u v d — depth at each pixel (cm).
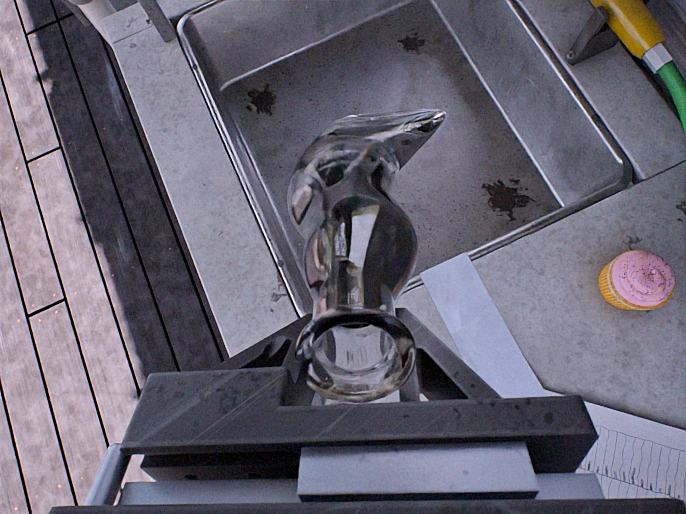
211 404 8.3
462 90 67.5
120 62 56.5
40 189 156.3
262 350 11.0
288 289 47.8
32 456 134.6
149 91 55.1
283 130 68.5
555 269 45.6
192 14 57.5
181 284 143.5
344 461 7.4
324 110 68.7
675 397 41.9
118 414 135.3
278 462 8.3
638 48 43.3
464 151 65.1
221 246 49.4
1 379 141.2
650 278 39.3
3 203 156.3
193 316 140.6
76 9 72.0
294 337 11.6
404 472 7.1
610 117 49.0
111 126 160.0
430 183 64.4
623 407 42.0
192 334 139.2
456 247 61.8
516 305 45.1
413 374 11.1
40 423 136.8
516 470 6.9
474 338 44.7
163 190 152.0
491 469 7.0
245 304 47.6
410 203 63.9
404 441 7.4
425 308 45.8
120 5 73.9
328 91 69.5
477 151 64.9
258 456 8.5
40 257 150.1
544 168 62.3
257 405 8.2
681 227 45.5
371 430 7.5
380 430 7.5
